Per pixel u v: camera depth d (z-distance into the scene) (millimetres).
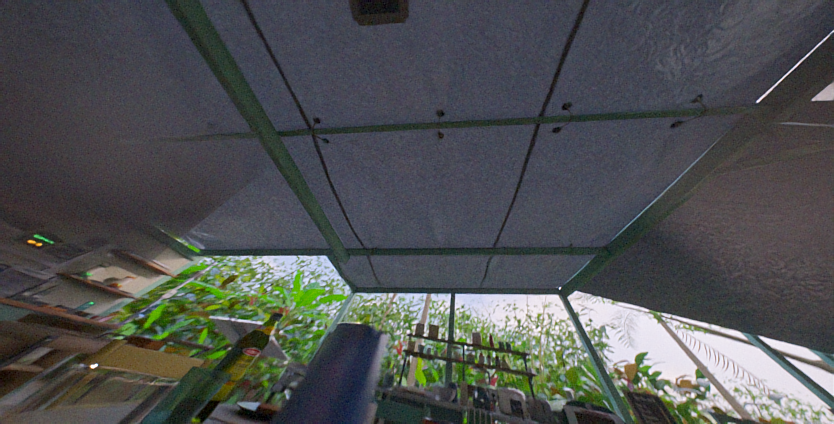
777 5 996
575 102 1345
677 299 2651
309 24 1070
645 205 1980
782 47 1111
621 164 1640
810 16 1020
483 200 1937
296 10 1035
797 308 2111
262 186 1904
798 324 2252
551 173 1718
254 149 1680
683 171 1694
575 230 2262
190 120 1524
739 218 1782
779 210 1636
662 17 1034
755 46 1116
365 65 1220
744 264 2016
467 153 1614
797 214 1610
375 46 1152
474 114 1422
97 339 842
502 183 1784
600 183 1785
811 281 1885
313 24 1068
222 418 438
